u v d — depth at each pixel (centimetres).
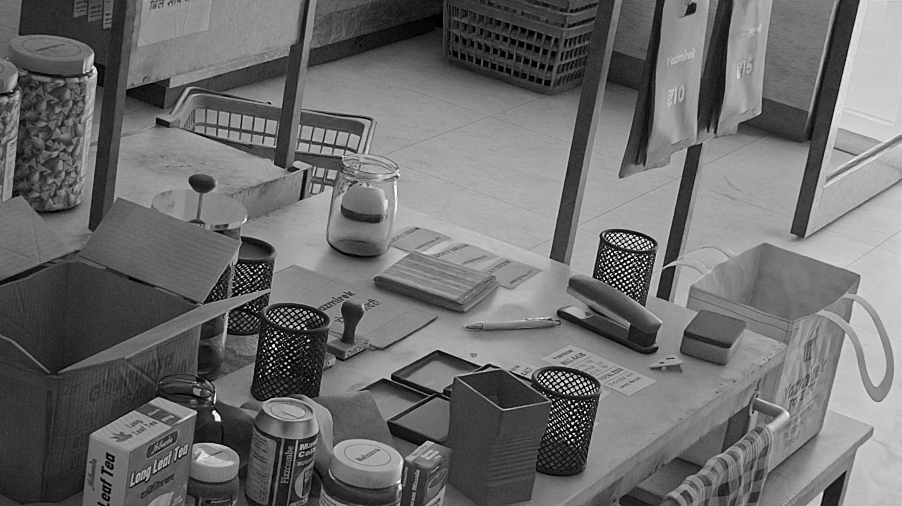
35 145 283.6
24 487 218.4
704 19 318.1
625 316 282.8
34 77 280.5
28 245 237.8
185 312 236.4
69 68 281.7
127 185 302.7
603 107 659.7
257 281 264.5
